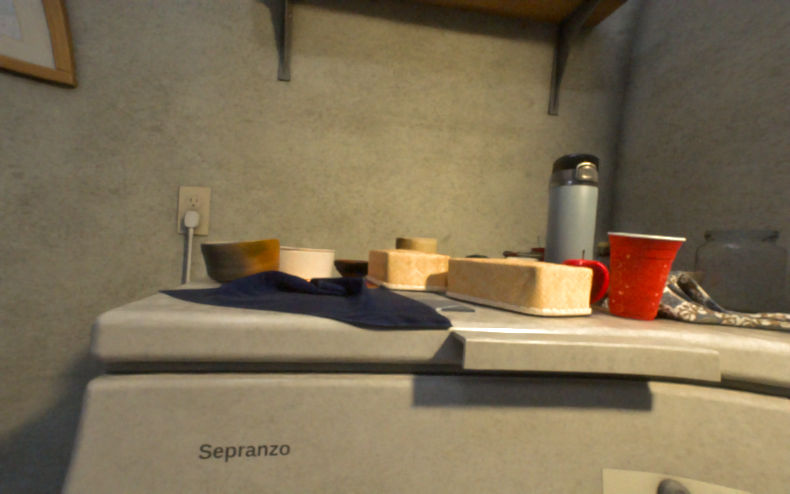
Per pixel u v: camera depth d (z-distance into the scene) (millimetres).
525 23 1093
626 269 539
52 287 923
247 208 985
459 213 1077
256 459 396
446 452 428
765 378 481
